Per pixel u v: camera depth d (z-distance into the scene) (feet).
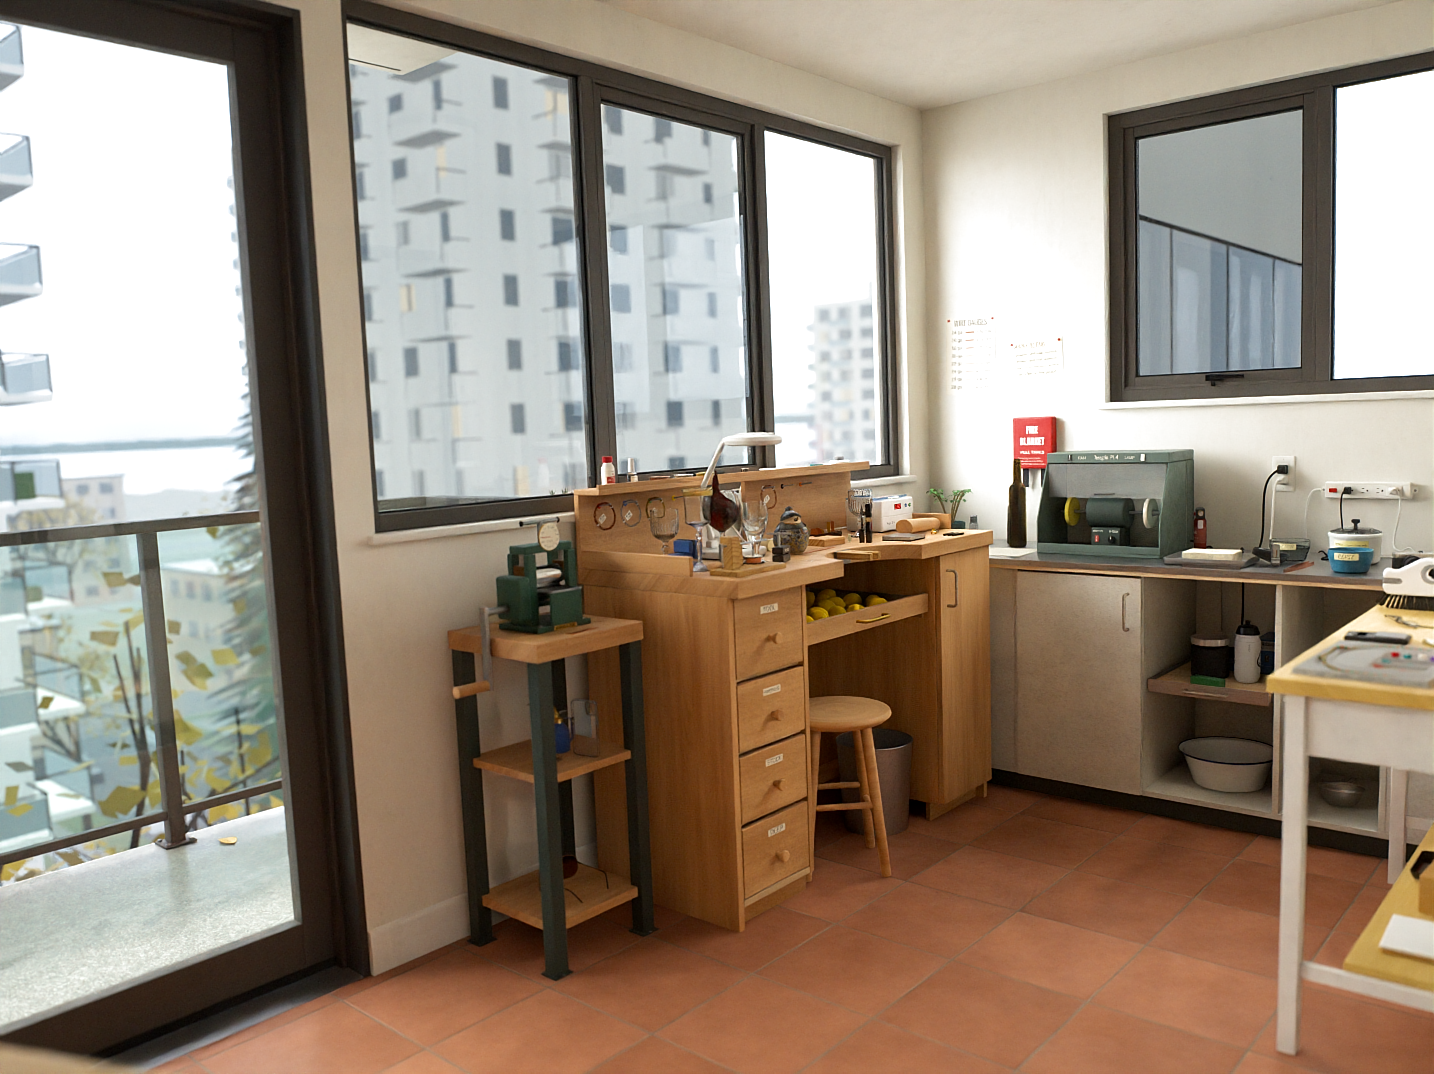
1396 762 6.763
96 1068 3.168
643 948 9.237
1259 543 12.316
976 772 12.263
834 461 12.894
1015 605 12.455
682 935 9.448
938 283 14.547
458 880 9.546
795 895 10.162
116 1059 7.766
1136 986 8.289
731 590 9.113
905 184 14.221
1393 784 9.743
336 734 8.761
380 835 8.963
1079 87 13.074
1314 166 11.694
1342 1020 7.686
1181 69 12.312
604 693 10.243
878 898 10.037
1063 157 13.291
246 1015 8.329
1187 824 11.478
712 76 11.479
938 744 11.743
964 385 14.454
